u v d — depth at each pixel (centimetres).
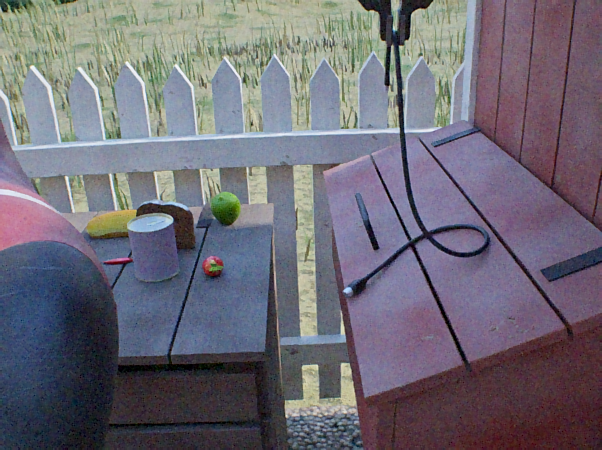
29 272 23.9
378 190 95.9
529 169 84.3
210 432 82.9
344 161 125.4
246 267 95.6
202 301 85.7
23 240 25.1
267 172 129.8
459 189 87.2
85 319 24.5
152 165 122.9
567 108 70.7
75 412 22.8
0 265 23.5
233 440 83.8
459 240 71.9
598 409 58.0
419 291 65.2
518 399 56.4
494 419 57.3
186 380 78.4
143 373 78.6
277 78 120.7
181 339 76.6
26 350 21.9
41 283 23.8
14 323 22.2
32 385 21.6
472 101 108.2
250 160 124.0
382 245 78.3
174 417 81.2
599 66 62.0
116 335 27.7
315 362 148.5
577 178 69.3
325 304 145.9
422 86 123.4
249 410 81.4
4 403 20.9
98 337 25.0
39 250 25.1
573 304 53.2
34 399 21.5
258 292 88.0
